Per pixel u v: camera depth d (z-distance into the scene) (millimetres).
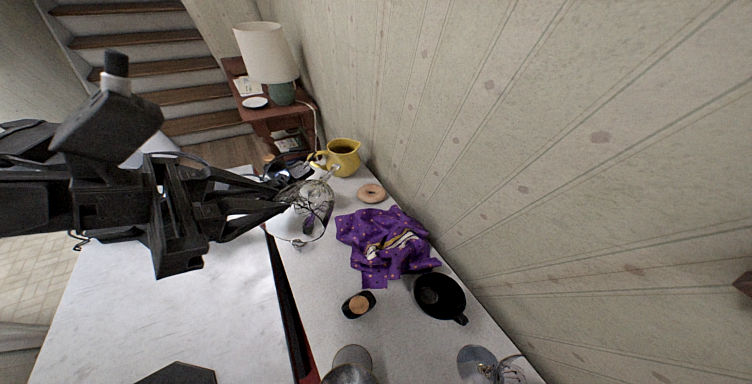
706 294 176
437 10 275
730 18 120
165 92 1860
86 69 1668
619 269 223
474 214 387
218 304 533
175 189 186
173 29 1910
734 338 173
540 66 206
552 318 333
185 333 493
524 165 264
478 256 434
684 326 197
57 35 1550
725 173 143
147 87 1819
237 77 1224
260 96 1083
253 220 216
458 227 451
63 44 1563
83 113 114
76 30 1703
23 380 705
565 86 196
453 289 446
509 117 254
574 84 190
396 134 508
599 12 160
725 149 139
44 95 1254
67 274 1171
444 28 277
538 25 194
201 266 158
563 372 365
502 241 355
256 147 1929
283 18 923
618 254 218
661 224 181
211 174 213
